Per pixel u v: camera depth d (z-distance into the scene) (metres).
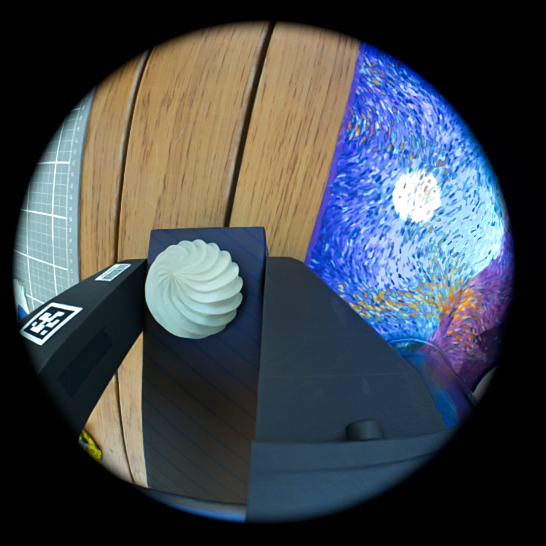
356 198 0.146
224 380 0.084
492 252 0.140
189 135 0.151
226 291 0.074
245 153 0.149
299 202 0.153
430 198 0.139
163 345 0.087
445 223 0.142
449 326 0.159
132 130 0.154
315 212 0.153
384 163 0.138
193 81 0.140
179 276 0.063
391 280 0.157
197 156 0.154
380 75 0.123
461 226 0.140
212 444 0.080
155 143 0.155
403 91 0.124
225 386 0.083
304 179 0.149
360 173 0.142
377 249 0.153
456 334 0.159
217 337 0.087
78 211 0.176
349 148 0.139
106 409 0.239
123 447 0.260
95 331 0.064
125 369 0.215
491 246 0.139
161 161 0.158
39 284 0.202
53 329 0.055
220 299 0.071
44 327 0.056
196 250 0.072
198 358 0.086
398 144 0.134
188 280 0.066
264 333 0.054
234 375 0.084
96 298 0.069
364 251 0.155
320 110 0.136
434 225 0.143
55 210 0.177
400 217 0.145
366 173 0.142
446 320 0.158
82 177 0.169
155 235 0.095
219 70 0.136
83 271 0.192
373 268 0.157
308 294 0.068
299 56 0.128
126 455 0.270
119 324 0.076
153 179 0.162
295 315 0.060
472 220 0.138
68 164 0.165
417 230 0.146
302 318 0.059
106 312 0.069
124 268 0.087
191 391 0.084
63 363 0.051
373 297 0.162
